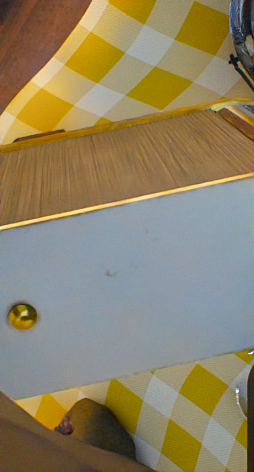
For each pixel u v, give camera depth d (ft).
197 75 1.448
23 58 1.556
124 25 1.474
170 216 0.317
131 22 1.469
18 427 0.178
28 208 0.343
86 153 0.429
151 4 1.451
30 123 1.572
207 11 1.421
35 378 0.339
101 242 0.318
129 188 0.340
